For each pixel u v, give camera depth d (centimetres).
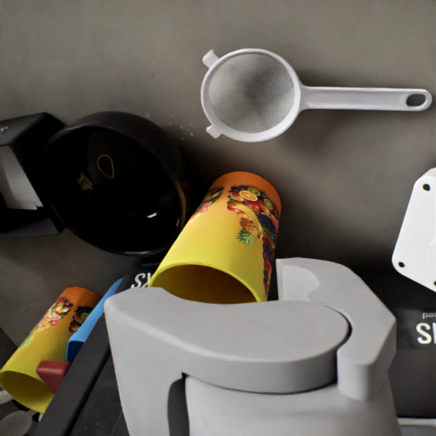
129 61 35.9
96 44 35.7
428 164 34.7
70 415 31.2
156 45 34.6
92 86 38.1
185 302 17.7
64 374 35.4
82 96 38.9
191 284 36.8
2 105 41.6
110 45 35.5
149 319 16.5
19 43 37.3
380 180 36.6
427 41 29.6
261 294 30.1
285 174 38.5
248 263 30.4
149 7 32.9
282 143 36.9
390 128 33.8
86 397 32.5
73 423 30.9
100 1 33.5
